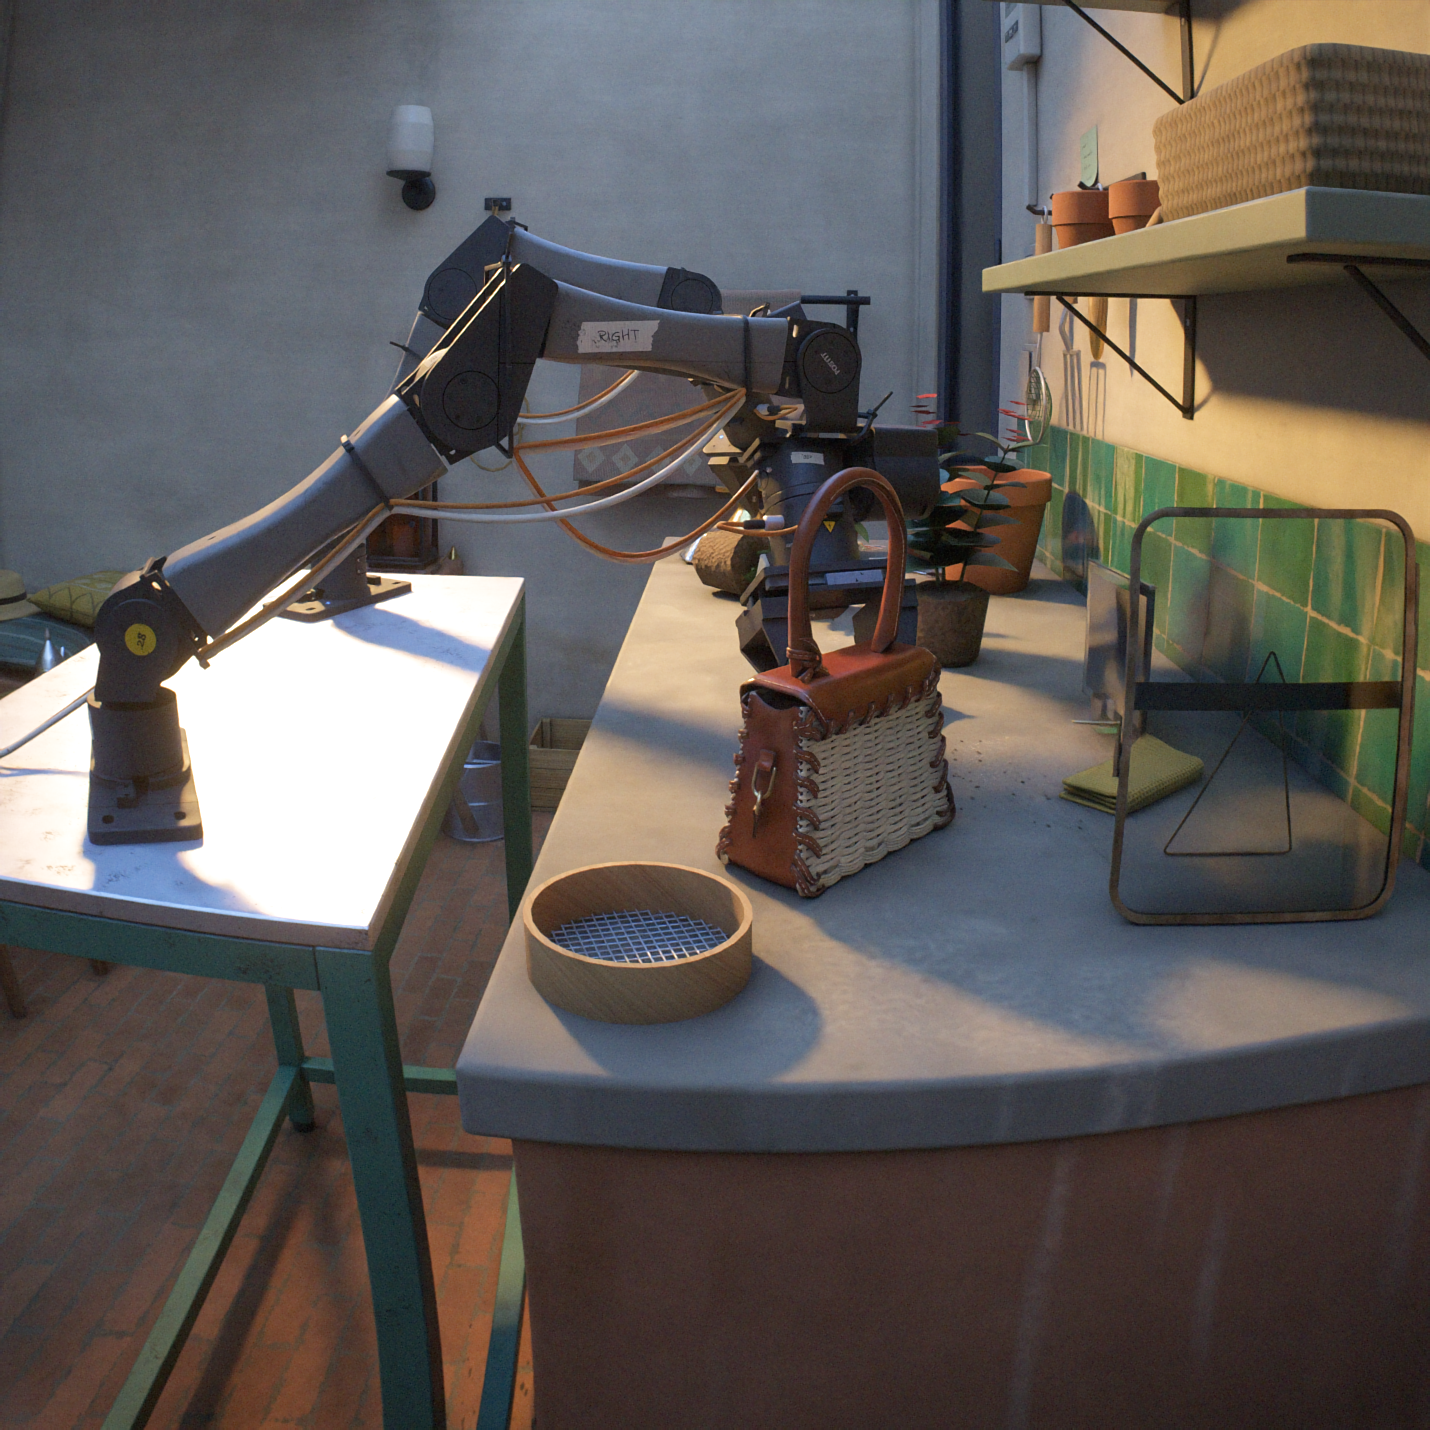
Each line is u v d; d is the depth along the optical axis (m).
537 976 0.502
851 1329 0.444
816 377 0.806
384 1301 0.534
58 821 0.592
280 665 0.977
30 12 2.922
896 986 0.515
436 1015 1.752
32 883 0.512
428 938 2.029
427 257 2.932
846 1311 0.444
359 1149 0.531
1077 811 0.730
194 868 0.566
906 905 0.605
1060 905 0.594
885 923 0.584
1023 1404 0.445
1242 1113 0.431
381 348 2.939
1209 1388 0.444
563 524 0.761
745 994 0.509
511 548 2.949
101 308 2.941
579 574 2.950
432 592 1.305
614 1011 0.478
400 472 0.704
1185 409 1.074
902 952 0.550
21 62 2.926
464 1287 1.100
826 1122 0.431
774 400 2.769
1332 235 0.445
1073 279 0.829
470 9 2.916
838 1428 0.446
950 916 0.589
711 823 0.723
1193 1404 0.445
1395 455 0.686
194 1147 1.288
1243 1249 0.442
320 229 2.932
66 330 2.944
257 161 2.929
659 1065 0.445
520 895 1.385
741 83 2.917
